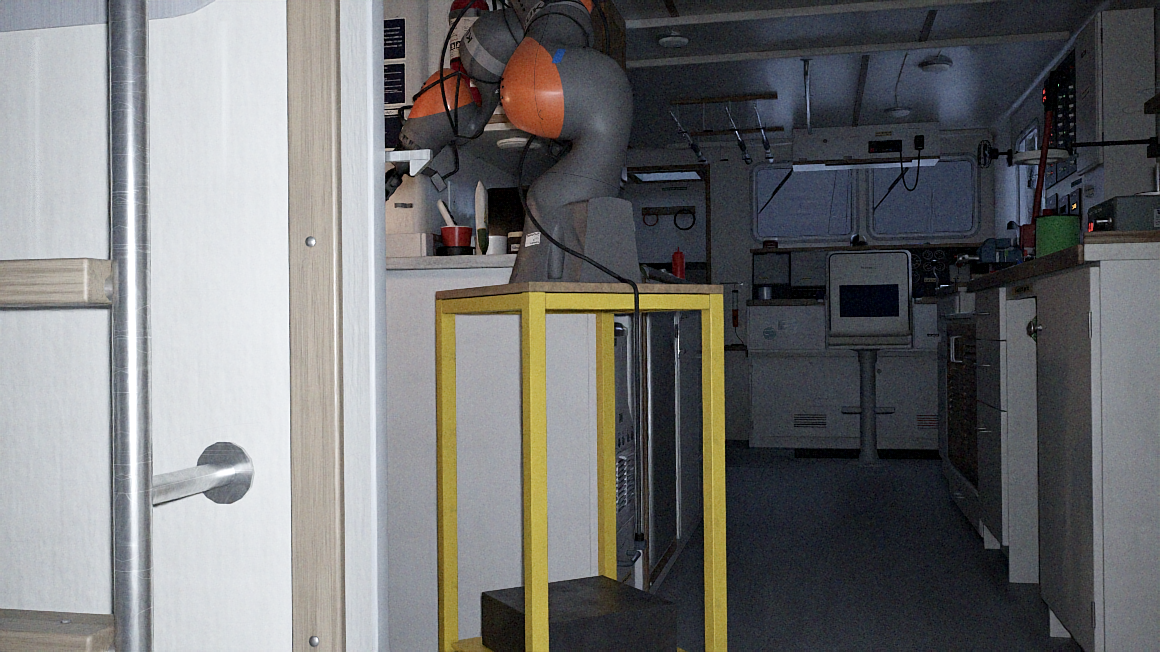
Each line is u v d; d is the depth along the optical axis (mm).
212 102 942
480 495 2310
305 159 907
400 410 2351
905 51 4693
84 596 969
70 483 972
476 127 2446
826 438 6633
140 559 801
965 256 3385
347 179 931
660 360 3048
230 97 938
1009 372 3091
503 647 1926
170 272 950
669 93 5632
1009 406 3091
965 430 4037
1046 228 2613
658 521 2978
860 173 7027
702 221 8605
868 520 4111
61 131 975
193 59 946
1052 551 2419
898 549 3566
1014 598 2905
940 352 5270
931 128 6471
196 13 945
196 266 945
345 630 909
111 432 963
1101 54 3568
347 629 922
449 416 2027
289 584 924
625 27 4213
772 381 6688
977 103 5962
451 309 1980
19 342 985
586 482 2259
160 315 952
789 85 5476
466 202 3289
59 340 975
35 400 981
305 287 906
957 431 4273
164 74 952
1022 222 6028
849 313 5580
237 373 936
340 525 902
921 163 6660
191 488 869
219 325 940
